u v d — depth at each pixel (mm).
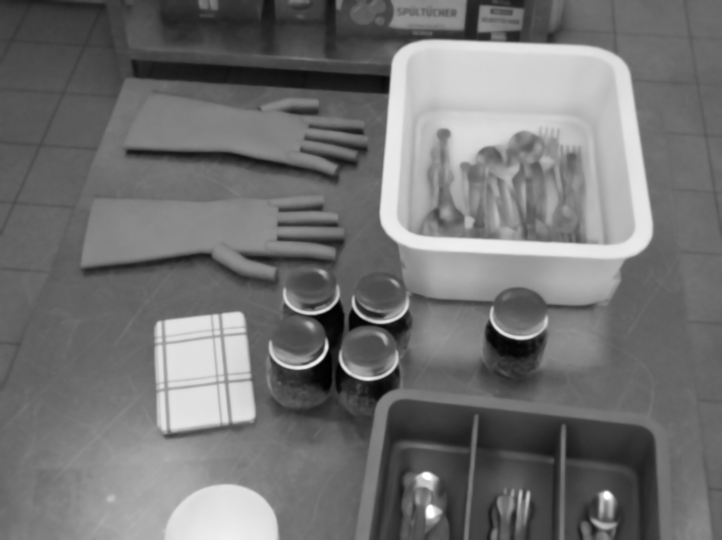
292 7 2653
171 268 1234
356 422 1096
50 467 1061
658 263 1239
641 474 1035
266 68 2883
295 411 1104
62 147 2676
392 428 1050
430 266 1149
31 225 2498
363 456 1069
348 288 1214
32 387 1124
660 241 1262
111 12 2541
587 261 1124
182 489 1045
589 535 999
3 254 2438
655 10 3058
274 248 1232
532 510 1020
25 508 1031
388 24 2607
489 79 1347
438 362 1146
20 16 3037
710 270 2408
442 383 1128
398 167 1183
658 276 1226
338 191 1317
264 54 2595
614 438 1029
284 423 1095
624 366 1142
